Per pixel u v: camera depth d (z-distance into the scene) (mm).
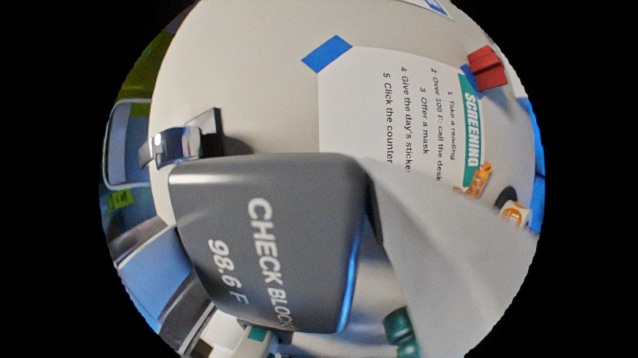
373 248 143
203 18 89
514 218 88
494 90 90
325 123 121
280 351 233
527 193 110
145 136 907
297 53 108
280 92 118
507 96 85
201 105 123
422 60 99
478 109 102
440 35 86
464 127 110
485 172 101
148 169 983
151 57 374
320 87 115
